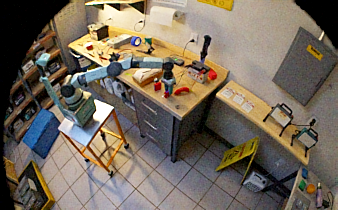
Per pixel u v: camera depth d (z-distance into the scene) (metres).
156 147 1.910
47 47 1.569
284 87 0.909
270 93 1.122
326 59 0.538
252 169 1.888
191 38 1.217
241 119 1.544
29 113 1.715
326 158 1.030
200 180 1.767
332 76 0.625
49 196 1.320
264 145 1.550
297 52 0.666
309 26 0.525
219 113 1.700
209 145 1.994
